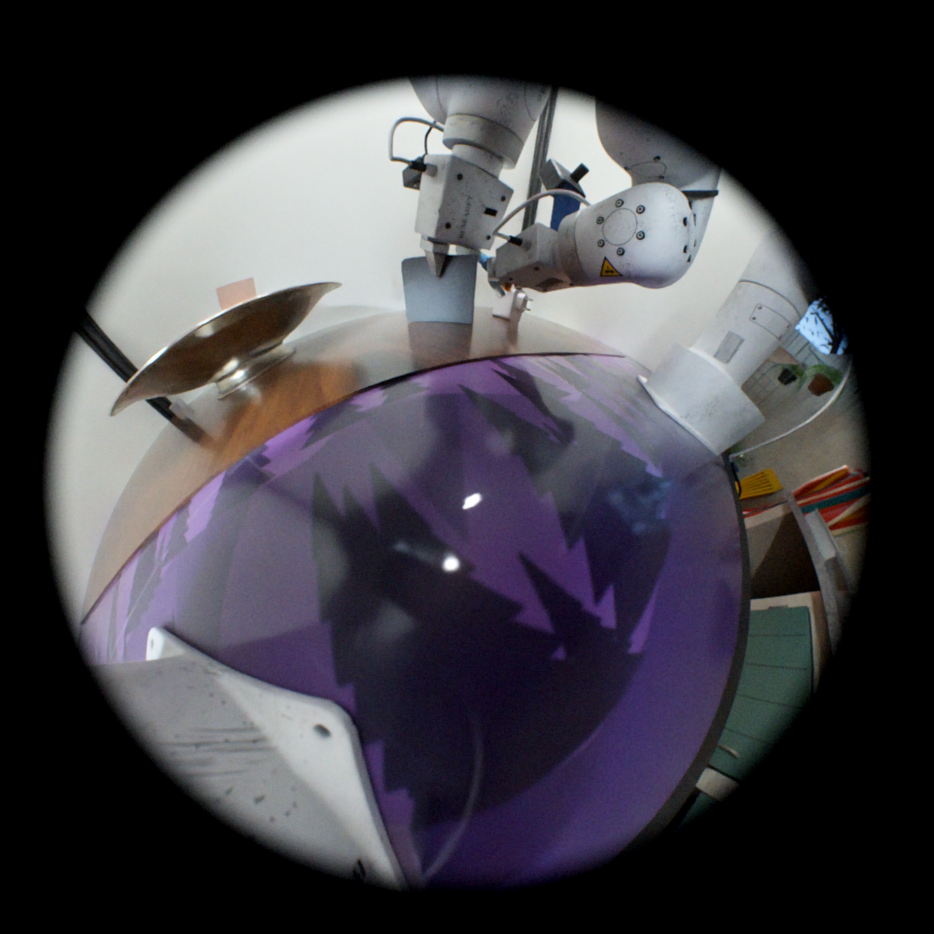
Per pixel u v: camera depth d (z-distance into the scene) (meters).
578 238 0.052
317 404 0.079
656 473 0.068
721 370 0.058
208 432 0.072
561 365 0.134
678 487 0.064
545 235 0.068
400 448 0.065
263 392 0.097
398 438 0.068
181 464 0.053
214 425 0.076
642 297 0.179
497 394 0.090
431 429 0.072
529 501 0.056
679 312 0.136
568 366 0.136
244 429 0.070
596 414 0.091
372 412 0.078
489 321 0.226
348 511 0.051
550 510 0.054
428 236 0.084
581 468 0.065
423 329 0.170
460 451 0.066
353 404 0.082
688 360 0.082
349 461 0.061
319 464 0.060
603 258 0.054
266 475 0.056
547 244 0.075
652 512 0.055
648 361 0.262
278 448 0.065
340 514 0.050
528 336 0.181
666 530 0.050
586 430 0.080
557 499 0.057
